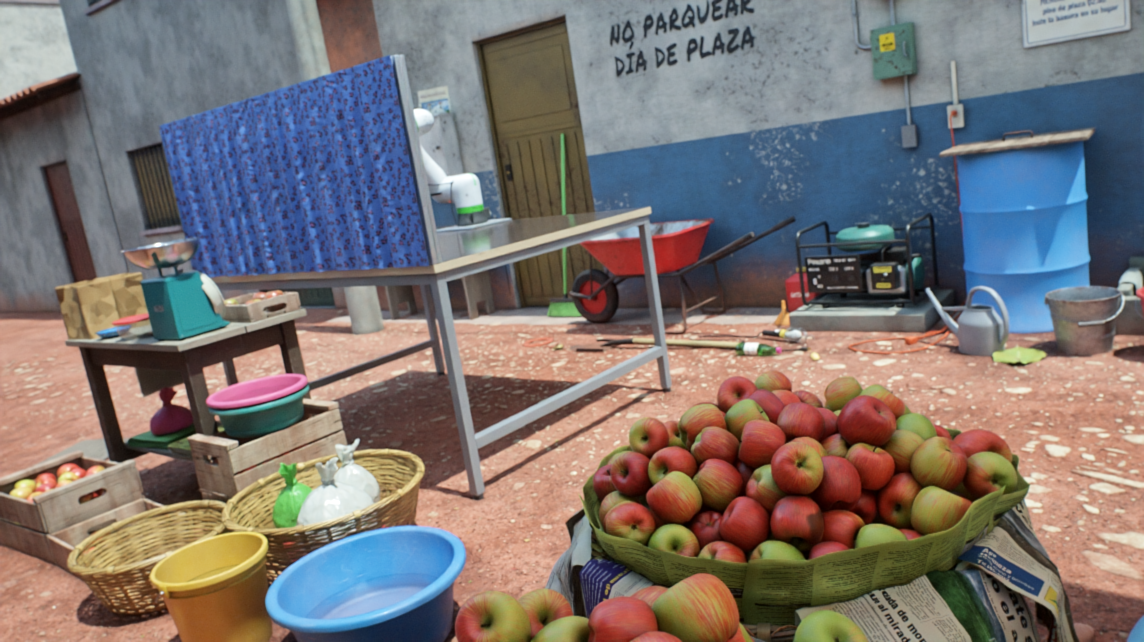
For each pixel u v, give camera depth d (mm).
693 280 5692
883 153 4745
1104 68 4034
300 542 2417
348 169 3002
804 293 4679
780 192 5169
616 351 4892
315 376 5507
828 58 4800
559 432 3657
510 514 2891
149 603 2536
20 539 3205
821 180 4996
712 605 819
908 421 1412
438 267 2885
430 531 2347
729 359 4353
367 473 2840
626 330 5388
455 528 2844
